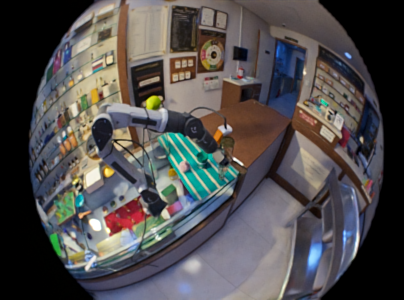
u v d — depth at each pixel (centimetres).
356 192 55.6
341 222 31.9
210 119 105.9
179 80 170.3
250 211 140.4
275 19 153.9
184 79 174.8
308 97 248.6
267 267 87.4
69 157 91.7
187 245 75.7
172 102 184.4
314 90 222.8
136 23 78.9
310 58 186.3
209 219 72.8
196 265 94.7
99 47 66.5
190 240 72.4
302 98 265.4
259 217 134.1
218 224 100.7
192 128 37.2
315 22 58.7
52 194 54.1
